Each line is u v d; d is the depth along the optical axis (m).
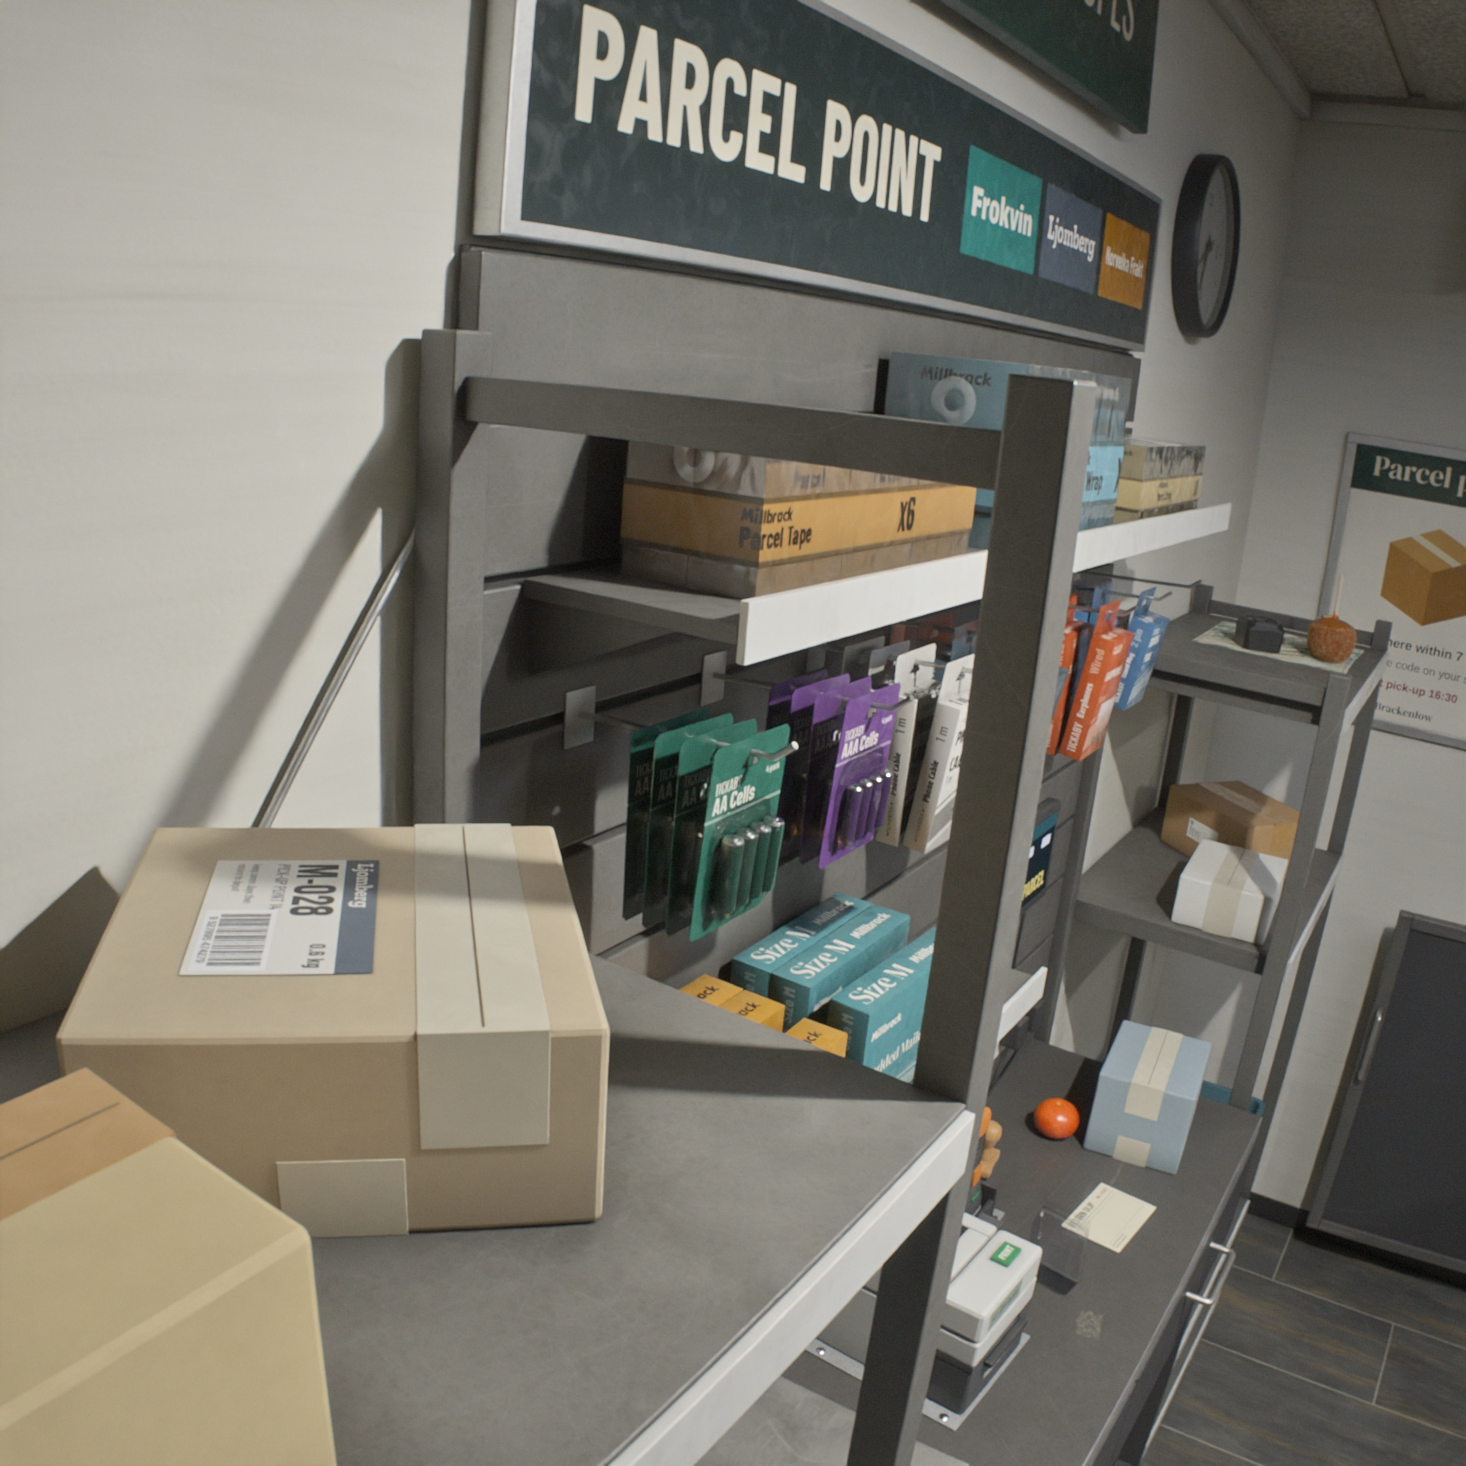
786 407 0.572
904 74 1.013
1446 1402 2.362
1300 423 2.609
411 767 0.771
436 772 0.745
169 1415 0.271
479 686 0.749
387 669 0.737
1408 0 1.729
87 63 0.489
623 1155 0.526
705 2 0.781
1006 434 0.508
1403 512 2.513
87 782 0.583
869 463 0.555
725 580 0.775
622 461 0.840
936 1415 1.258
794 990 1.066
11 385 0.503
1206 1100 1.902
